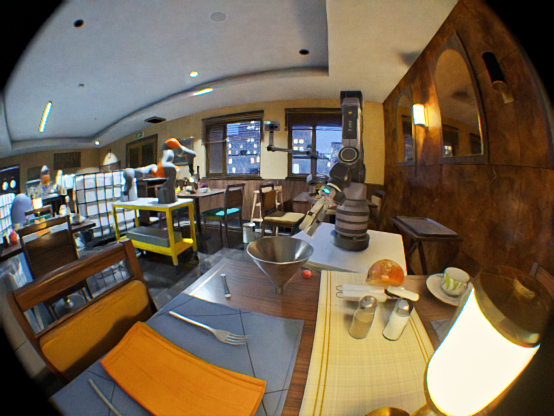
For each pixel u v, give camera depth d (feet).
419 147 4.991
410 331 0.813
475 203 2.315
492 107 1.263
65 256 1.851
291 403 0.503
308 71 7.158
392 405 0.366
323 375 0.650
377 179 9.492
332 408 0.447
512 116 0.782
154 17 2.578
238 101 10.141
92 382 0.262
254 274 1.690
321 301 1.279
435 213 4.091
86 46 2.007
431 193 4.356
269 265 1.144
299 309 1.206
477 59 1.044
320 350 0.822
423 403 0.288
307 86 7.933
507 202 1.310
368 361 0.686
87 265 0.820
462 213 2.798
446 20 1.160
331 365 0.708
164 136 12.752
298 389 0.582
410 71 4.359
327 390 0.555
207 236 9.439
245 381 0.599
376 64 4.873
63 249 1.831
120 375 0.412
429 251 4.219
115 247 1.110
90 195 6.121
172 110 10.268
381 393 0.460
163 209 5.502
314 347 0.849
